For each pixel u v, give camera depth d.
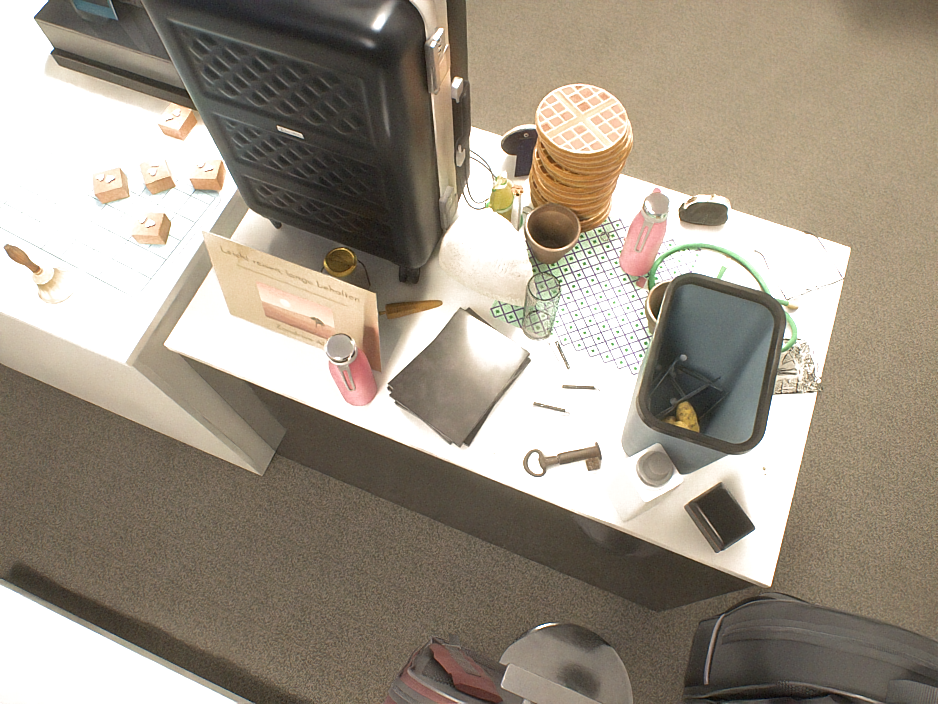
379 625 2.092
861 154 2.734
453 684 0.798
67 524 2.221
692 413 1.331
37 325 1.402
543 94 2.873
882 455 2.268
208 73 1.101
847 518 2.192
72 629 1.930
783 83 2.879
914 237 2.585
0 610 1.952
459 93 1.169
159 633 2.092
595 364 1.437
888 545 2.158
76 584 2.150
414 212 1.249
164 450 2.312
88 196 1.518
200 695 1.862
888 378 2.371
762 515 1.314
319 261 1.541
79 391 2.188
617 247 1.541
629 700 1.996
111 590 2.141
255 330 1.479
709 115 2.819
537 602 2.111
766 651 0.846
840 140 2.762
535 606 2.107
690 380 1.415
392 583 2.138
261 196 1.407
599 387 1.418
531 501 1.436
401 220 1.268
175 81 1.553
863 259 2.552
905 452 2.271
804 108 2.826
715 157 2.738
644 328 1.464
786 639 0.816
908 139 2.760
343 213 1.333
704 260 1.528
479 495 1.586
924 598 2.096
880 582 2.116
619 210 1.581
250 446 2.076
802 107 2.829
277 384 1.431
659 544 1.308
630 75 2.906
